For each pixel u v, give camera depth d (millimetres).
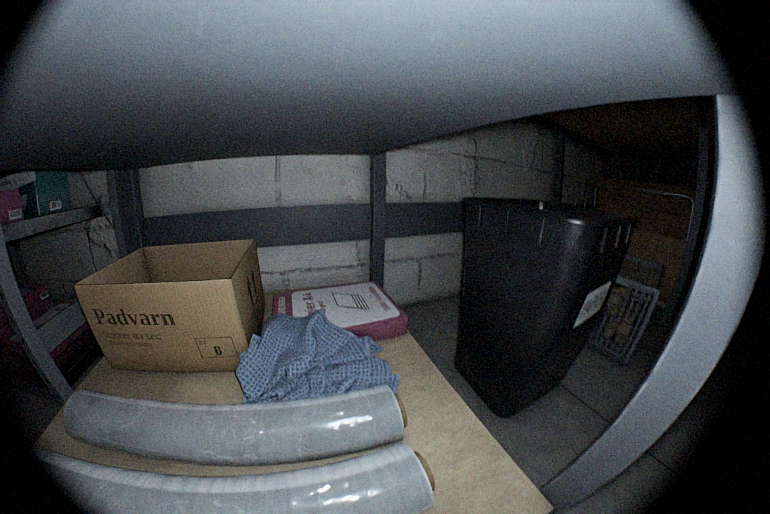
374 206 685
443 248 865
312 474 144
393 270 821
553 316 264
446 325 731
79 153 174
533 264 296
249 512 94
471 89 145
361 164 697
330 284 762
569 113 706
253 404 221
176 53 75
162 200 537
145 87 96
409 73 130
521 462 246
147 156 322
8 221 144
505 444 294
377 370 368
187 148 327
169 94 118
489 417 366
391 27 81
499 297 374
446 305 862
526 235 306
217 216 581
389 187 742
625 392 294
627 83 70
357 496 122
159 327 283
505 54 89
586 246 221
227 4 54
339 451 191
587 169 1125
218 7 54
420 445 227
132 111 124
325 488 128
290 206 646
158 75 89
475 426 244
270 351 356
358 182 708
